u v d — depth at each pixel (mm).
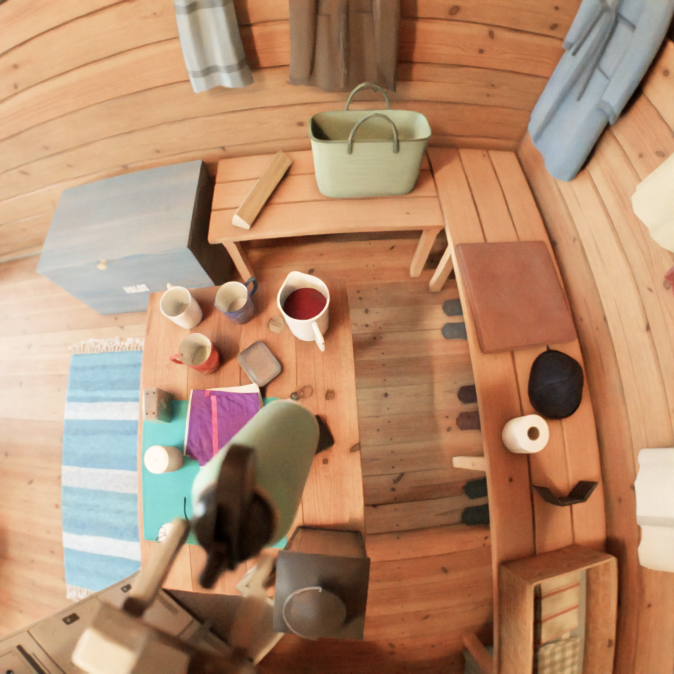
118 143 1155
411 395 1460
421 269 1557
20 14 559
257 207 1182
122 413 1439
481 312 1055
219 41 774
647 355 763
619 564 784
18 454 1370
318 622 406
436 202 1227
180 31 734
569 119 833
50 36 667
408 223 1198
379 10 719
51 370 1511
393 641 1134
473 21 804
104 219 1182
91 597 757
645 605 632
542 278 1098
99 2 626
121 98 972
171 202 1191
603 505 882
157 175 1240
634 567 718
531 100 1076
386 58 875
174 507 725
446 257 1326
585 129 787
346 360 833
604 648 604
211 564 206
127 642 151
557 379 924
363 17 750
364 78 945
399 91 1081
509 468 937
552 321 1047
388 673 1084
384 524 1298
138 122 1084
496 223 1199
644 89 602
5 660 344
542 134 954
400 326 1556
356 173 1106
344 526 715
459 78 1017
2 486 1311
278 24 820
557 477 920
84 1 607
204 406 787
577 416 976
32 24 606
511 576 767
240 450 232
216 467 267
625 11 492
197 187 1215
